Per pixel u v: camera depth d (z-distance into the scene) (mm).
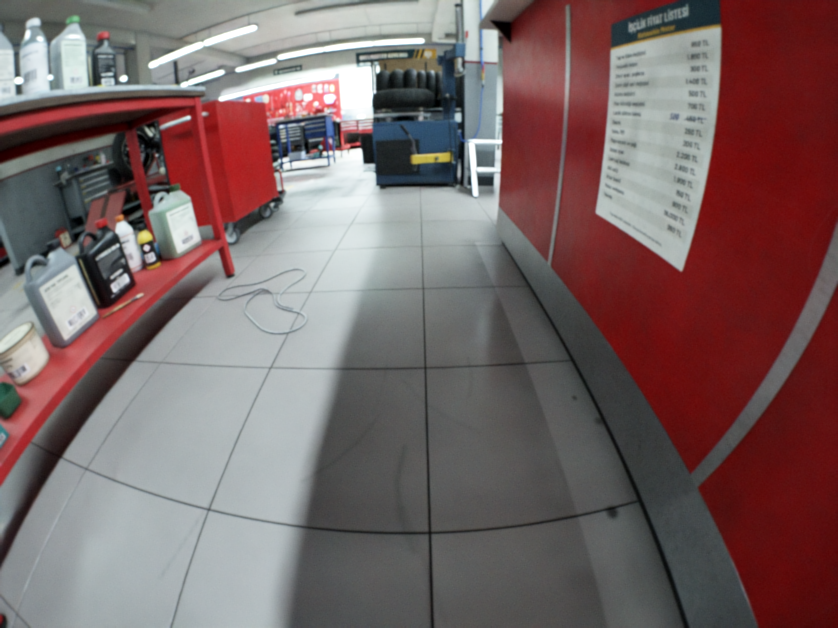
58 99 370
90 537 357
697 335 362
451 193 2727
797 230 187
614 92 487
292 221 2170
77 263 699
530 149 1024
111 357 882
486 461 621
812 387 170
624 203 531
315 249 1658
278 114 7829
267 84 7335
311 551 455
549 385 798
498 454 634
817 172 147
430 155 2626
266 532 475
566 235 815
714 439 309
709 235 328
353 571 429
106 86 513
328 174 4151
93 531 372
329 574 421
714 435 310
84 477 473
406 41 6213
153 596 311
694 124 312
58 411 624
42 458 468
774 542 166
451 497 555
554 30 660
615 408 580
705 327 346
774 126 186
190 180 1552
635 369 521
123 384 772
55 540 310
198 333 1020
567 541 455
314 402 768
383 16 5375
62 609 196
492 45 2296
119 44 2742
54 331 570
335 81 7447
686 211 368
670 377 420
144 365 858
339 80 7439
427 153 2835
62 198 2526
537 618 345
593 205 654
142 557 368
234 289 1304
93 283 745
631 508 485
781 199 202
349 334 1011
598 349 663
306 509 526
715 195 305
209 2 3037
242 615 333
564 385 794
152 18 2756
